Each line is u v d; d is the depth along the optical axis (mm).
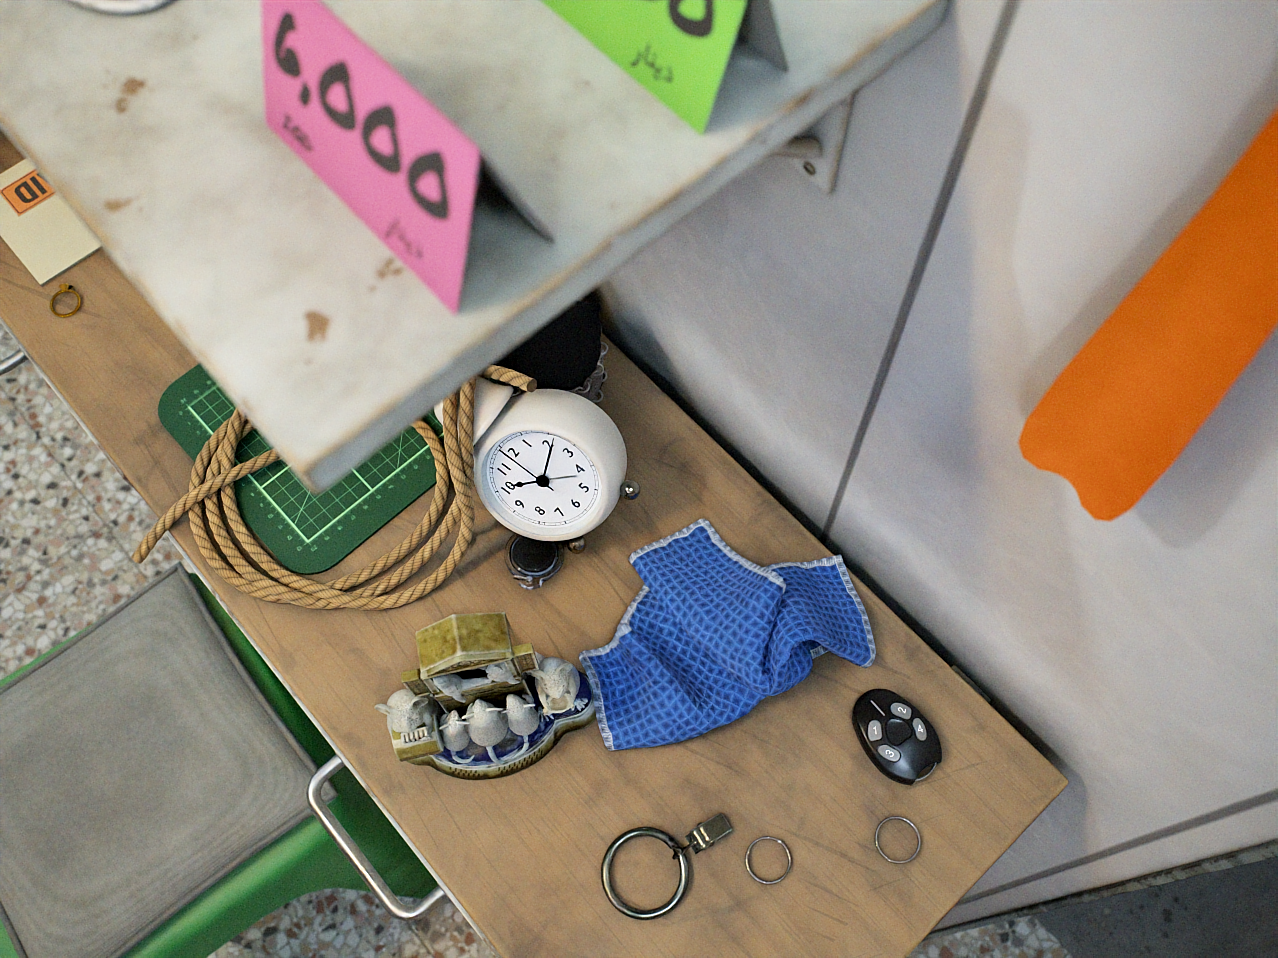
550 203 321
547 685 593
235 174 327
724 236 576
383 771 651
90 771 979
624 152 329
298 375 299
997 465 514
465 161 270
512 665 564
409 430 739
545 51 345
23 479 1574
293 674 675
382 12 353
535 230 318
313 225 320
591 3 338
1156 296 343
